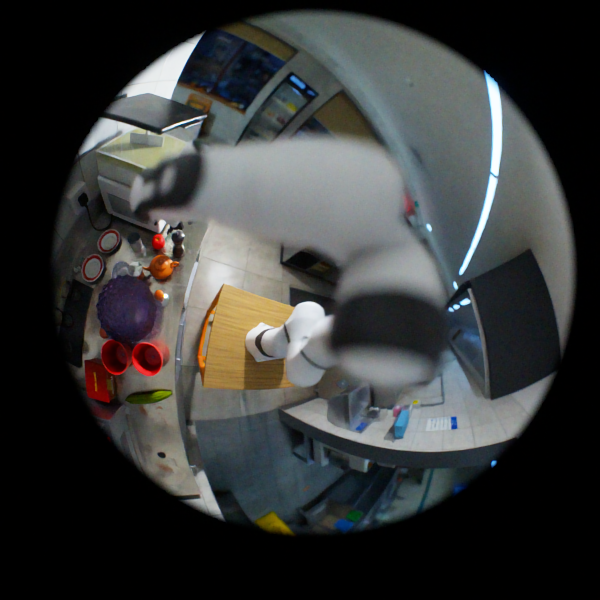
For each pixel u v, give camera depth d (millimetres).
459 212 1450
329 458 692
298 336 351
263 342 458
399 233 97
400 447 365
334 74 967
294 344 340
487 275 625
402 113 1041
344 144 68
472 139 415
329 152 68
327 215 83
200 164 77
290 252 1905
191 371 793
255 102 1382
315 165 70
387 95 906
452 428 299
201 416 629
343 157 67
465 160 687
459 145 621
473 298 714
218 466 374
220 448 530
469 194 963
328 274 2447
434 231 3542
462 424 277
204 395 762
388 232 88
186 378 730
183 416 424
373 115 1689
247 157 84
